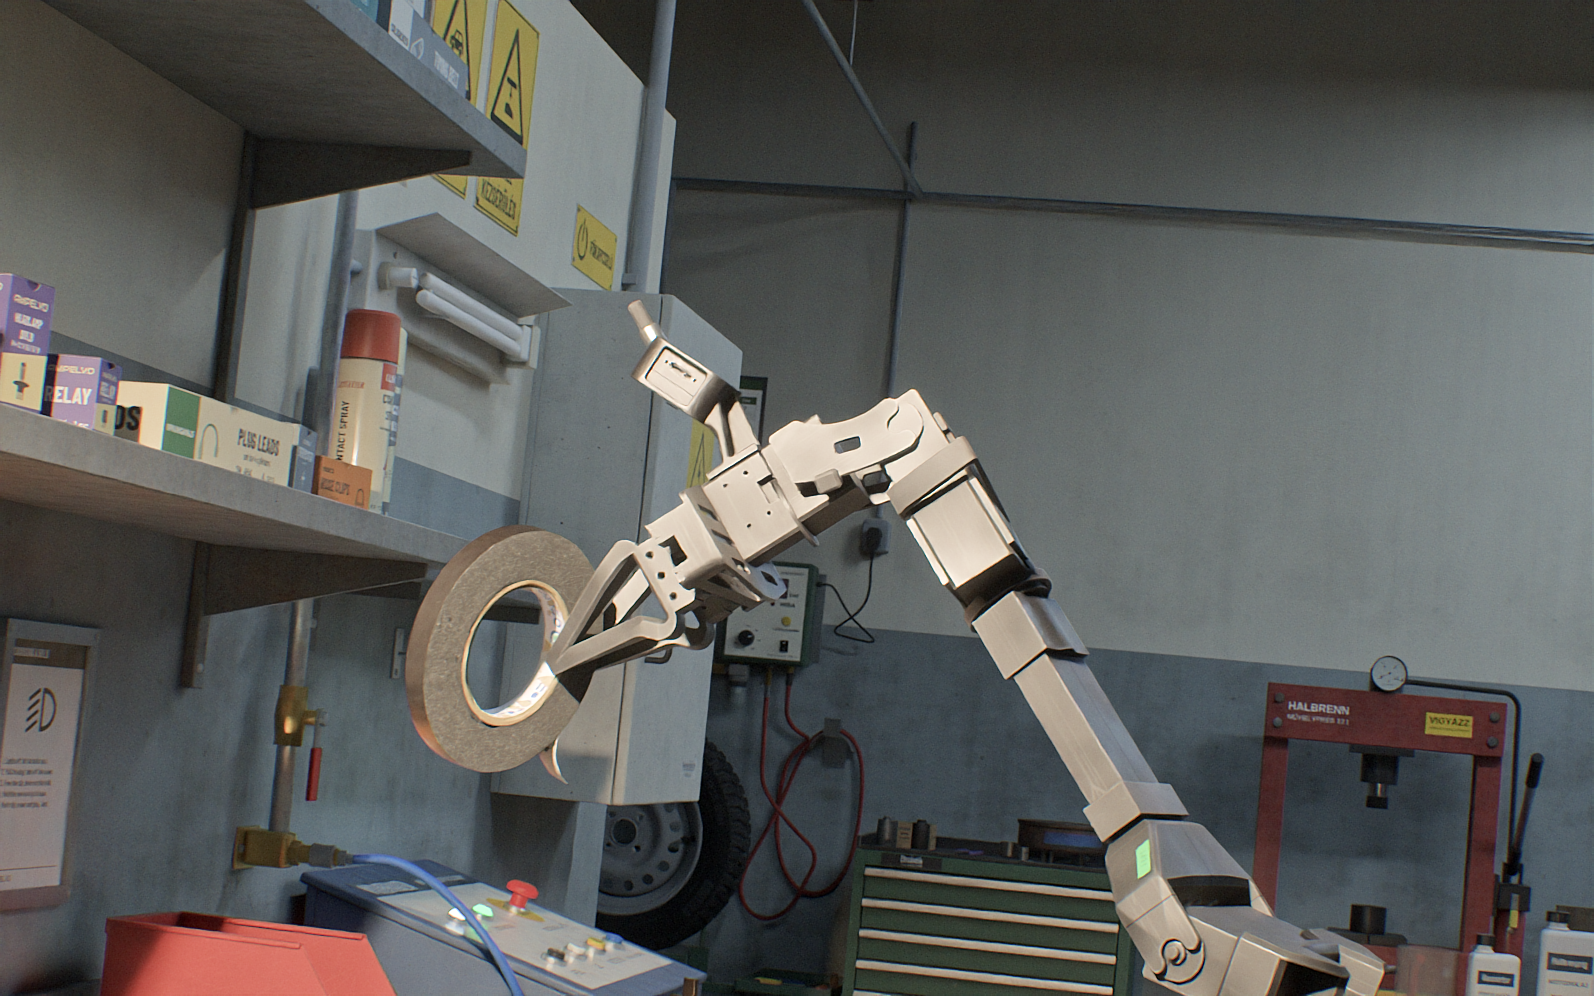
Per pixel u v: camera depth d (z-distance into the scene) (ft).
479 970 9.288
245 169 8.483
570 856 13.353
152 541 8.057
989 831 22.462
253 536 7.657
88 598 7.644
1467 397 22.154
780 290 23.278
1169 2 22.951
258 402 8.812
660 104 13.558
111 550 7.773
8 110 6.929
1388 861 21.864
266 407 8.885
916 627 22.755
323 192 8.460
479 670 11.552
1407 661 22.010
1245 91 22.754
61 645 7.460
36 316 5.880
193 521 7.169
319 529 7.131
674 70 23.662
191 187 8.134
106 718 7.826
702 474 12.819
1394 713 20.771
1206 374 22.554
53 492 6.474
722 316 23.344
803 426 4.362
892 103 23.283
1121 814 4.000
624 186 13.377
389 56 7.378
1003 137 23.079
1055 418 22.739
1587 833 21.610
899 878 20.953
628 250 13.560
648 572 4.311
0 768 7.146
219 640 8.638
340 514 7.284
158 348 7.989
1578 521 21.888
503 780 11.841
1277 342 22.479
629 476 11.890
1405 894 21.812
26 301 5.839
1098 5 23.057
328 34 7.034
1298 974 3.812
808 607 22.626
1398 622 22.057
